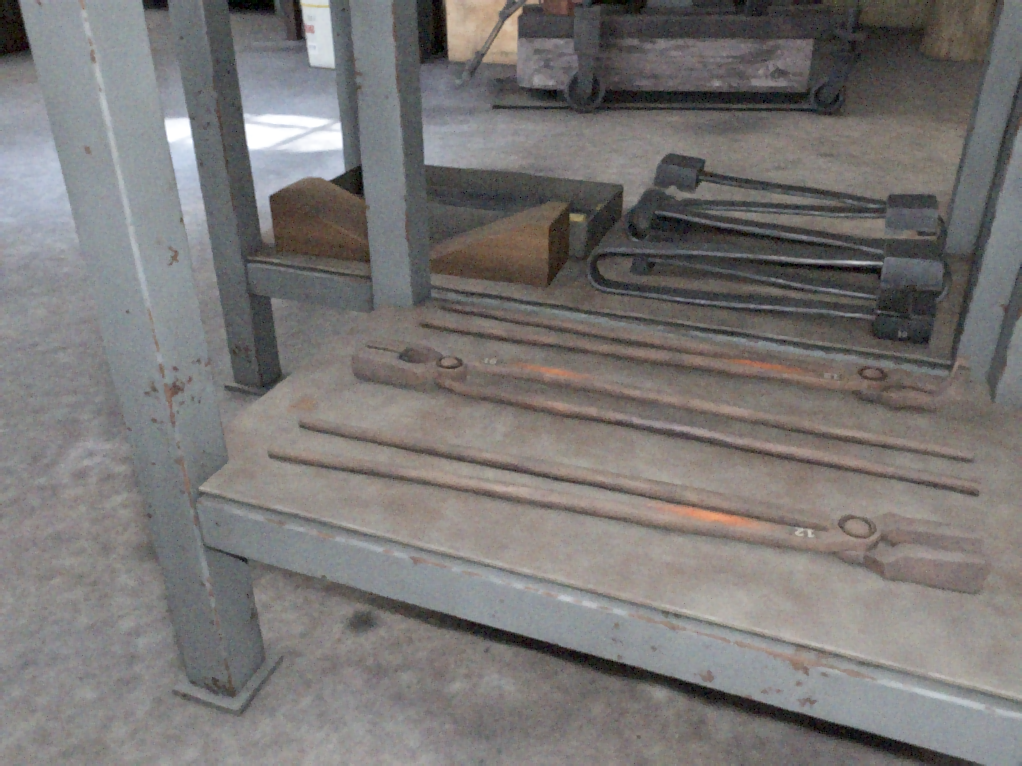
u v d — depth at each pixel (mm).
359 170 1261
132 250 520
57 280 1488
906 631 488
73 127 494
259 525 594
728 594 515
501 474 623
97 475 982
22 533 892
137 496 947
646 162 2144
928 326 835
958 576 509
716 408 679
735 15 2615
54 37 470
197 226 1733
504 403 703
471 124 2514
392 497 600
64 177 513
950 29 3454
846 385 702
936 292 929
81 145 497
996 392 706
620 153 2221
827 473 623
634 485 592
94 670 733
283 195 1045
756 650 487
